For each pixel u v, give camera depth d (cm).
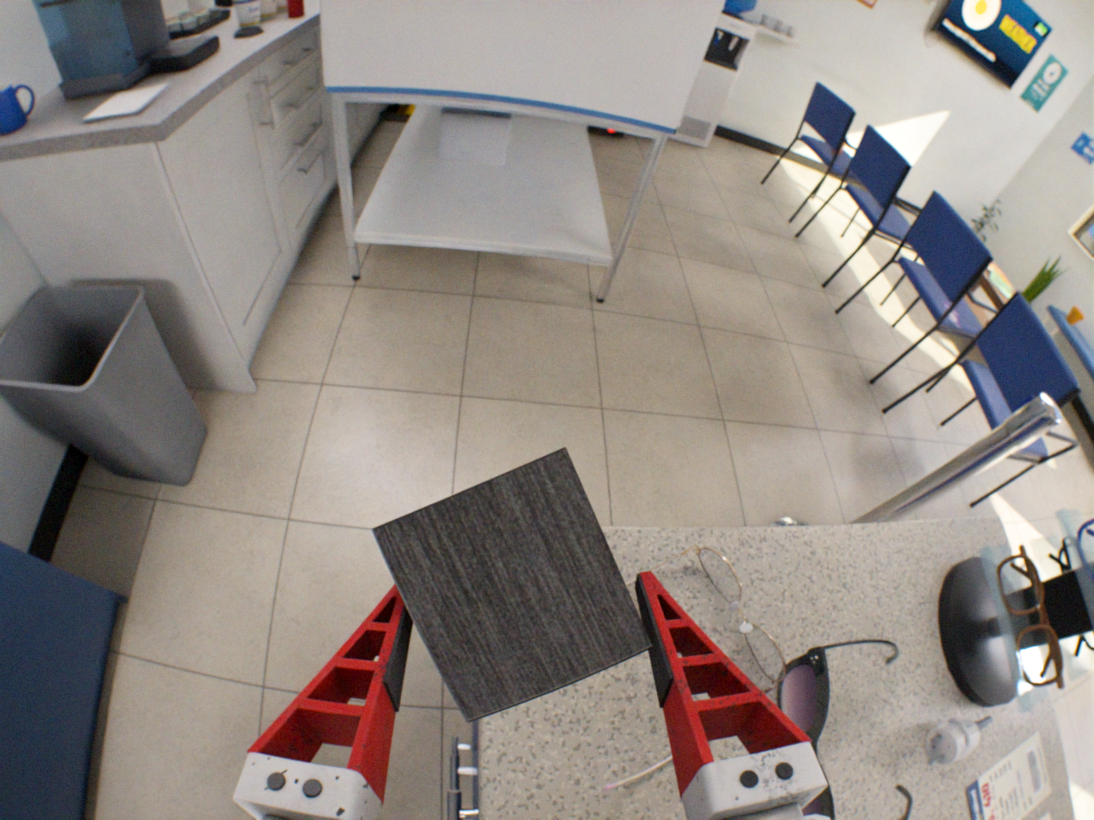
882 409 188.6
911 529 41.5
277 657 96.9
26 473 81.5
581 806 24.5
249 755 7.8
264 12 97.4
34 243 72.6
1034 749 28.9
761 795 7.6
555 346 167.4
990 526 44.4
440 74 103.9
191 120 72.7
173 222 78.2
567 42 98.3
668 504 142.7
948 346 240.8
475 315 168.2
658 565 33.8
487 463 138.4
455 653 12.4
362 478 127.8
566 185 187.5
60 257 78.1
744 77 279.7
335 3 82.9
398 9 87.1
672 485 146.5
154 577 97.5
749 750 10.5
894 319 236.8
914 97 267.9
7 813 38.8
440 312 165.9
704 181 268.4
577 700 28.5
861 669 32.5
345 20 87.2
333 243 176.0
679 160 278.4
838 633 34.0
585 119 120.0
